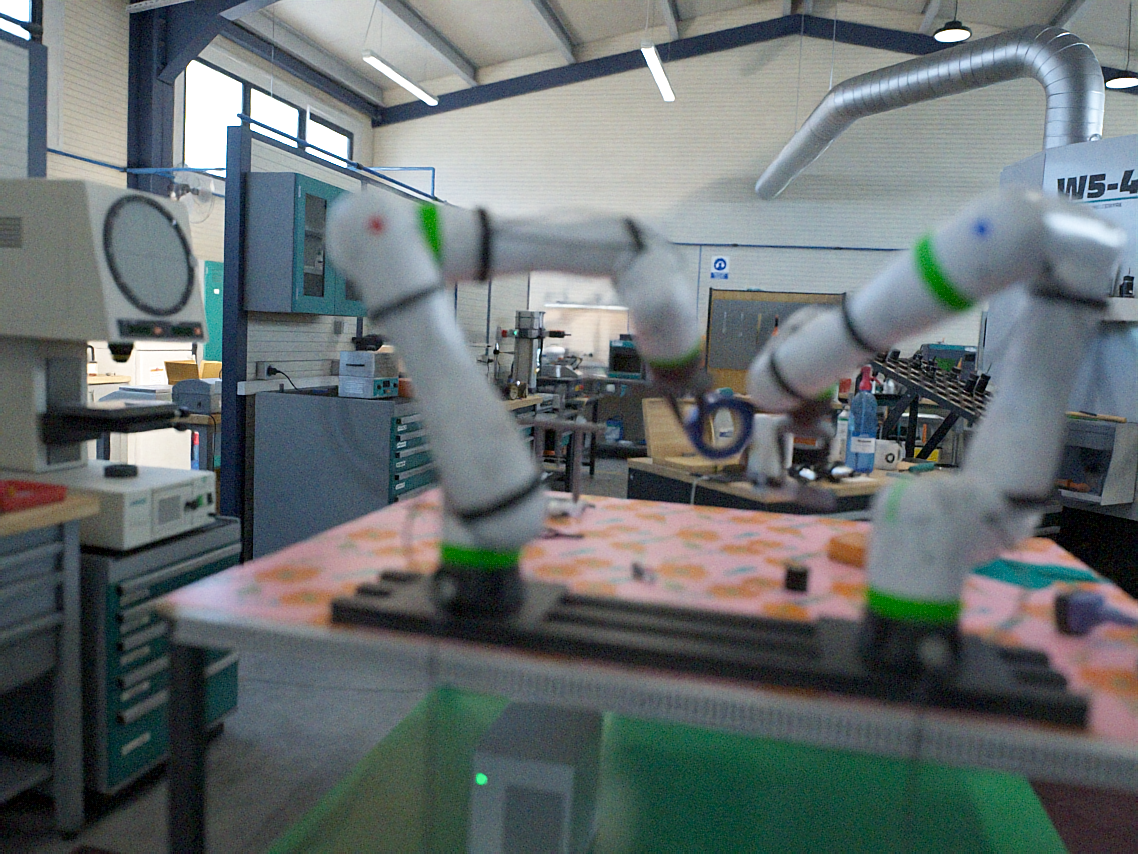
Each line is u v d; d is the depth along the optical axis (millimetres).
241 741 2691
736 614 1370
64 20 5943
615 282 1406
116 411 2295
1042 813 2051
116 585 2174
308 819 1881
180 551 2412
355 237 1058
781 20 9187
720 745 2339
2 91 2592
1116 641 1438
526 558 1796
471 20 8794
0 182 2225
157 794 2358
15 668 1949
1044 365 1194
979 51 4900
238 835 2192
